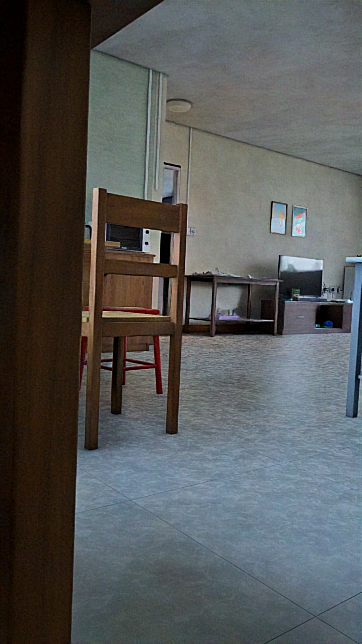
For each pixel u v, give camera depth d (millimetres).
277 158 7742
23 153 284
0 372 309
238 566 1092
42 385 301
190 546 1168
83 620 894
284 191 7887
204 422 2268
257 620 915
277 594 997
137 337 4624
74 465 317
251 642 857
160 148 5155
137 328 1916
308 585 1033
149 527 1251
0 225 308
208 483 1554
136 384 3082
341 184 8693
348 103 5667
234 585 1021
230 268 7351
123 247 4529
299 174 8057
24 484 299
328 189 8502
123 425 2160
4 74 302
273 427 2237
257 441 2015
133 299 4569
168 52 4638
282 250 7961
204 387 3084
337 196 8654
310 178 8217
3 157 304
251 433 2126
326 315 8298
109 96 4780
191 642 850
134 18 317
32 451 300
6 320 301
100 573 1042
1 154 306
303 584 1035
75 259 307
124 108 4882
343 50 4451
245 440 2022
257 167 7512
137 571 1055
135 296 4579
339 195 8684
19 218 287
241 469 1689
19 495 298
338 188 8654
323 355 5009
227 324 7400
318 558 1140
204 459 1773
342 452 1923
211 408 2544
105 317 1855
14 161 290
